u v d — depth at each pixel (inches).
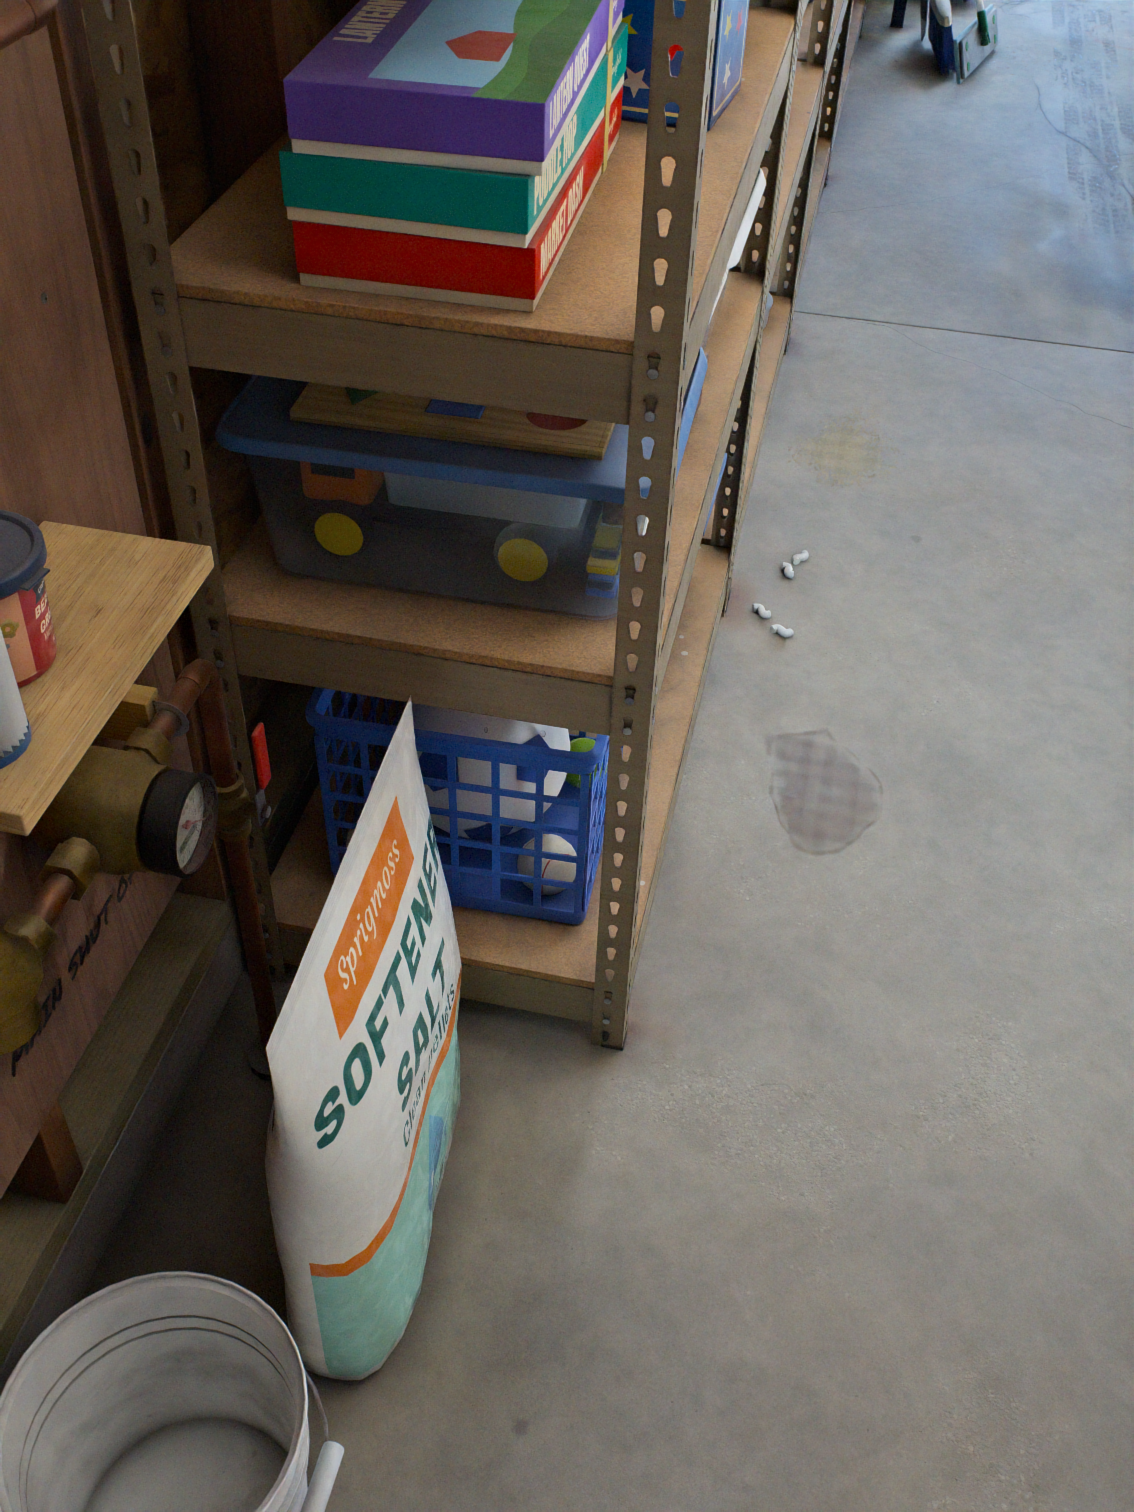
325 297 47.43
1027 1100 67.93
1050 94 169.48
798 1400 57.41
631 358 46.11
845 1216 63.32
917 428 112.78
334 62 44.70
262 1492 54.25
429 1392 57.28
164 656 55.57
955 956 74.18
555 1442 55.99
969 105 166.09
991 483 107.22
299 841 72.88
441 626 56.75
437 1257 61.45
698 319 49.68
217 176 62.17
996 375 119.35
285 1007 43.69
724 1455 55.80
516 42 46.53
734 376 72.02
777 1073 68.68
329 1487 48.50
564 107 45.76
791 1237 62.53
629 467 48.60
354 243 46.61
